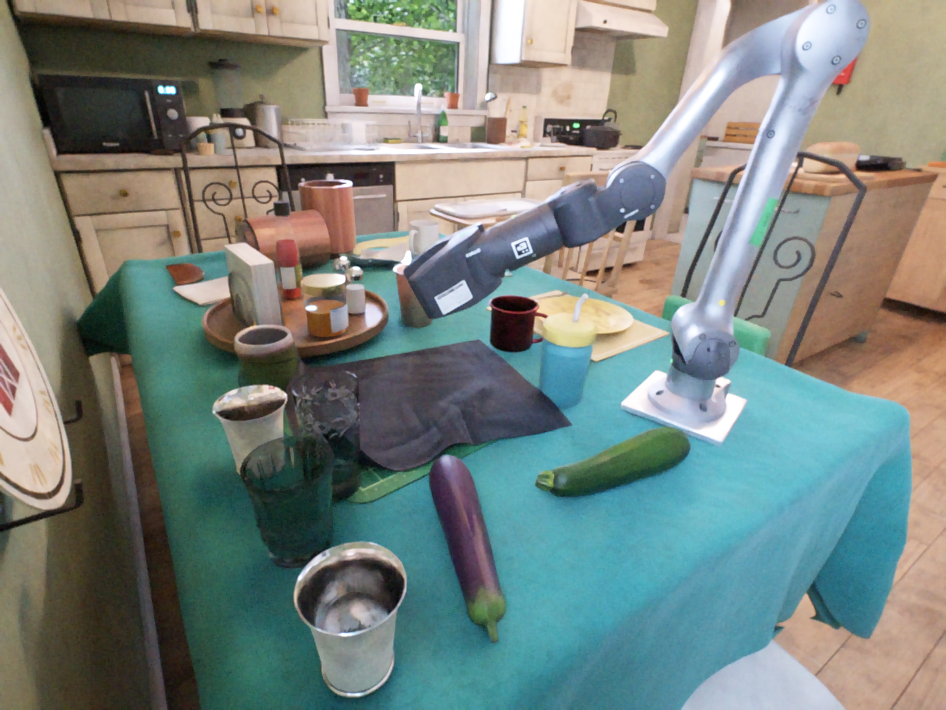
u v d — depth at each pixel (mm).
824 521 712
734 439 678
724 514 539
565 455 636
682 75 4454
